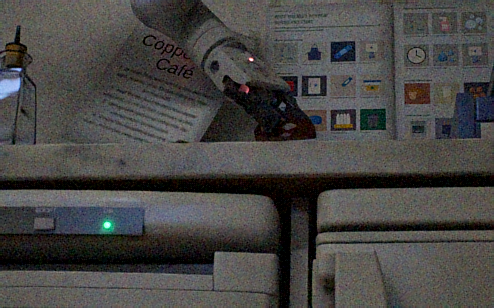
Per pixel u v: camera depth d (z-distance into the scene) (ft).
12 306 3.384
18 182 3.633
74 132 5.635
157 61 5.837
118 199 3.498
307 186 3.583
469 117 4.074
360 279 3.219
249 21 5.967
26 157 3.619
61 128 5.851
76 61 5.993
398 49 5.796
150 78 5.778
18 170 3.604
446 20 5.830
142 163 3.565
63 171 3.585
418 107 5.657
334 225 3.451
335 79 5.770
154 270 3.566
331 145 3.515
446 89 5.677
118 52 5.899
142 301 3.369
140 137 5.573
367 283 3.213
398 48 5.798
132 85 5.765
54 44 6.048
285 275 3.903
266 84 5.179
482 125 4.063
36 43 6.063
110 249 3.511
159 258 3.589
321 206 3.494
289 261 3.955
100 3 6.114
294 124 5.109
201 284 3.389
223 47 5.306
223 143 3.560
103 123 5.647
